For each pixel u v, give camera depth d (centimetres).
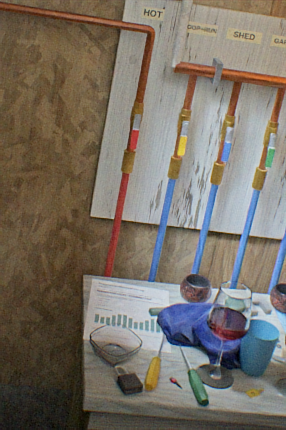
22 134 192.4
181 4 177.2
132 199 199.6
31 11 174.1
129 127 192.2
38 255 205.3
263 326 170.2
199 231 206.9
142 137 193.5
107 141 193.0
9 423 224.6
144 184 198.3
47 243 204.2
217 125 194.0
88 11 182.5
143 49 185.1
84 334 170.9
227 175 199.4
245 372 167.4
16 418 224.2
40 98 189.4
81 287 195.7
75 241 204.8
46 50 185.1
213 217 203.6
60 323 213.8
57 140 193.8
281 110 194.1
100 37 185.1
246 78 183.9
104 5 182.3
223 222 204.4
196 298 189.4
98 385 154.6
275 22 185.5
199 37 185.3
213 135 195.0
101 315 179.6
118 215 195.0
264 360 164.6
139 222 204.3
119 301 187.1
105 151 194.0
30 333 214.1
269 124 189.7
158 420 155.4
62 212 201.3
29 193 198.5
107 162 195.1
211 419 155.0
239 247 202.5
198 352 172.2
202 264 210.8
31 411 223.7
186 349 172.5
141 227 204.9
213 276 212.5
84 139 194.3
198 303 185.9
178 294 195.7
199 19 183.6
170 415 153.7
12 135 192.3
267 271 213.4
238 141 196.2
